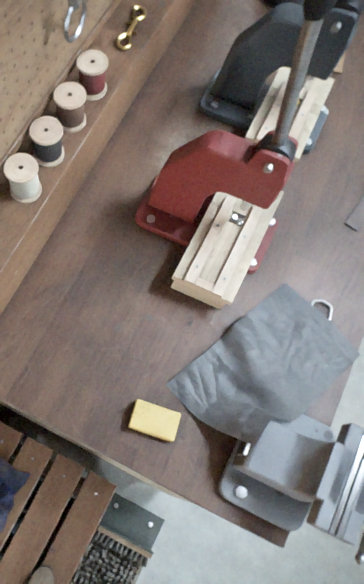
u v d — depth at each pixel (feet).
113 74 2.719
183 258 2.555
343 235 2.781
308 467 2.086
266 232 2.739
